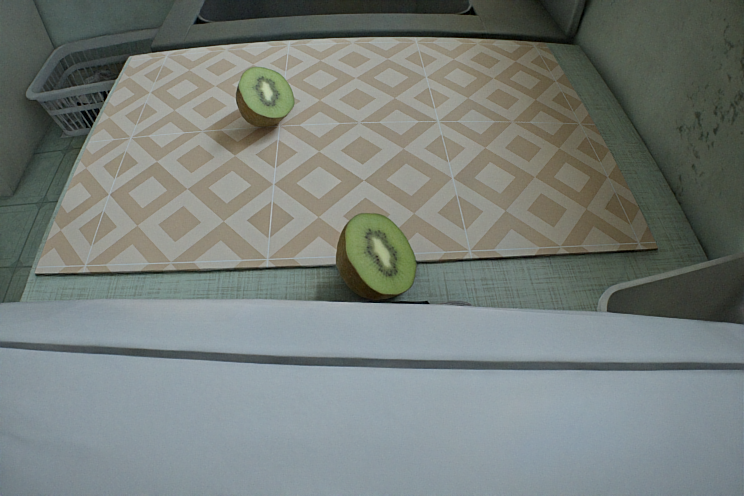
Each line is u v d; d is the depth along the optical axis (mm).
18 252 1423
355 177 383
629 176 396
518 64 494
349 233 295
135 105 448
